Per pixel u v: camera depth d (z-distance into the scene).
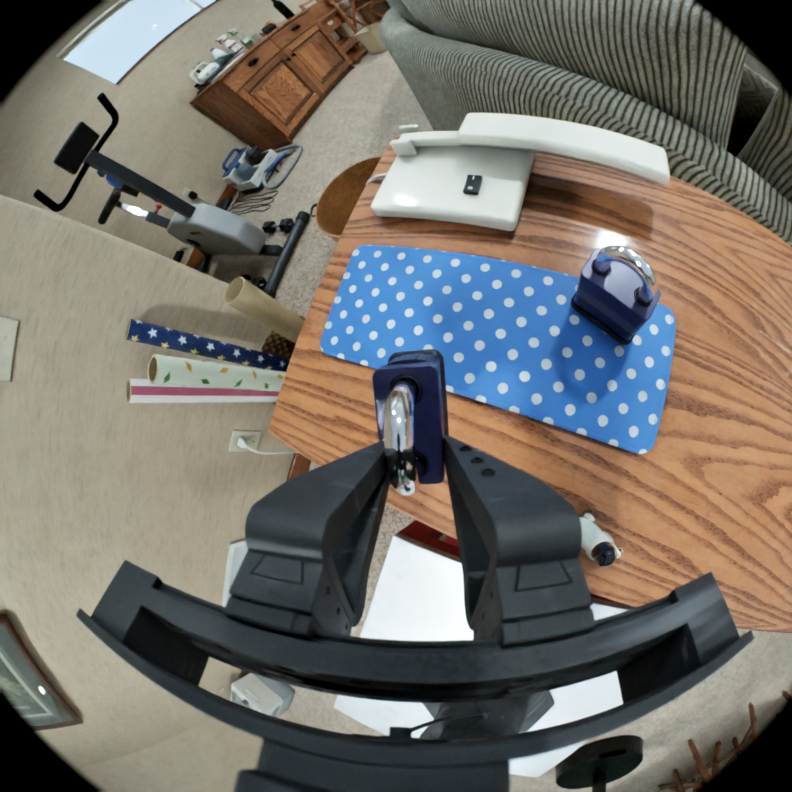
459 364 0.245
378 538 1.035
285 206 1.469
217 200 1.696
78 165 0.391
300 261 1.339
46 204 0.357
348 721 0.982
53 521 0.333
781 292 0.112
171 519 0.672
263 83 1.113
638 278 0.145
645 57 0.107
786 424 0.111
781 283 0.111
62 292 0.297
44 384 0.305
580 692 0.250
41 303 0.260
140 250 0.423
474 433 0.239
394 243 0.288
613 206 0.201
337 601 0.065
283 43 0.967
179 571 0.717
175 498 0.676
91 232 0.307
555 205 0.225
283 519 0.061
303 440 0.306
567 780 0.387
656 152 0.133
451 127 0.625
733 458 0.142
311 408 0.306
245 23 0.809
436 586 0.369
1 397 0.208
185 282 0.546
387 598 0.394
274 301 0.604
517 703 0.259
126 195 1.090
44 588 0.267
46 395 0.313
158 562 0.639
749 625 0.086
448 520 0.239
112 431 0.479
